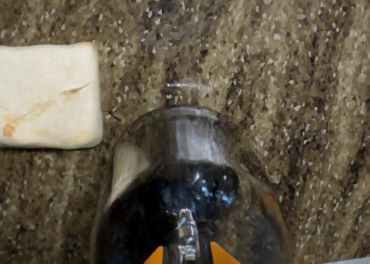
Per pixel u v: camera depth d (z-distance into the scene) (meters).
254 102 0.480
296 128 0.489
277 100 0.481
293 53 0.472
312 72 0.478
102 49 0.457
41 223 0.491
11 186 0.480
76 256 0.503
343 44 0.474
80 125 0.432
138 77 0.465
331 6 0.464
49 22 0.447
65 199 0.487
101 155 0.480
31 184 0.481
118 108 0.471
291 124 0.488
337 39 0.472
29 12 0.443
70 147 0.439
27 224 0.490
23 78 0.416
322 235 0.519
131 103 0.471
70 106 0.426
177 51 0.463
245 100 0.479
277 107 0.483
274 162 0.496
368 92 0.487
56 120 0.424
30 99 0.417
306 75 0.478
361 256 0.530
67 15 0.447
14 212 0.486
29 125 0.417
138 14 0.452
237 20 0.461
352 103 0.488
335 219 0.516
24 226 0.491
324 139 0.494
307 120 0.488
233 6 0.457
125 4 0.449
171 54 0.463
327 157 0.499
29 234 0.493
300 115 0.486
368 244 0.527
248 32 0.464
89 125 0.436
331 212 0.514
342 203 0.512
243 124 0.484
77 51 0.430
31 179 0.480
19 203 0.485
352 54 0.477
